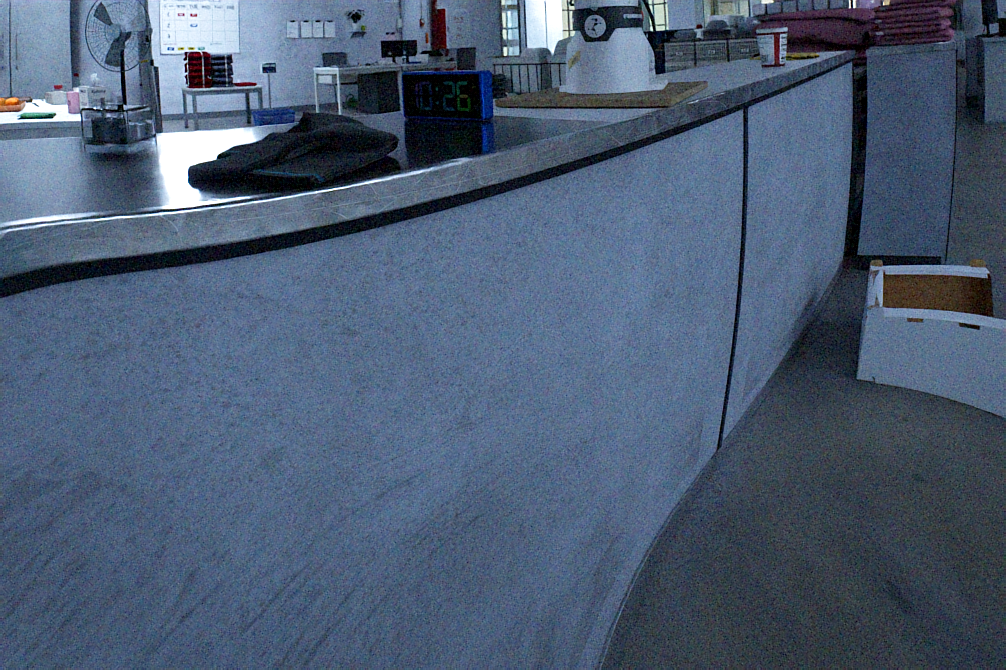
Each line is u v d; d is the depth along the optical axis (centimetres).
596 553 63.0
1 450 23.3
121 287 28.7
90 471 25.6
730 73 141.2
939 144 172.1
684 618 68.4
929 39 186.2
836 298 170.2
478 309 51.7
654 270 76.4
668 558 76.3
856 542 77.2
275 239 37.4
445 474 45.5
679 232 82.3
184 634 28.5
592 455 63.6
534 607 52.5
